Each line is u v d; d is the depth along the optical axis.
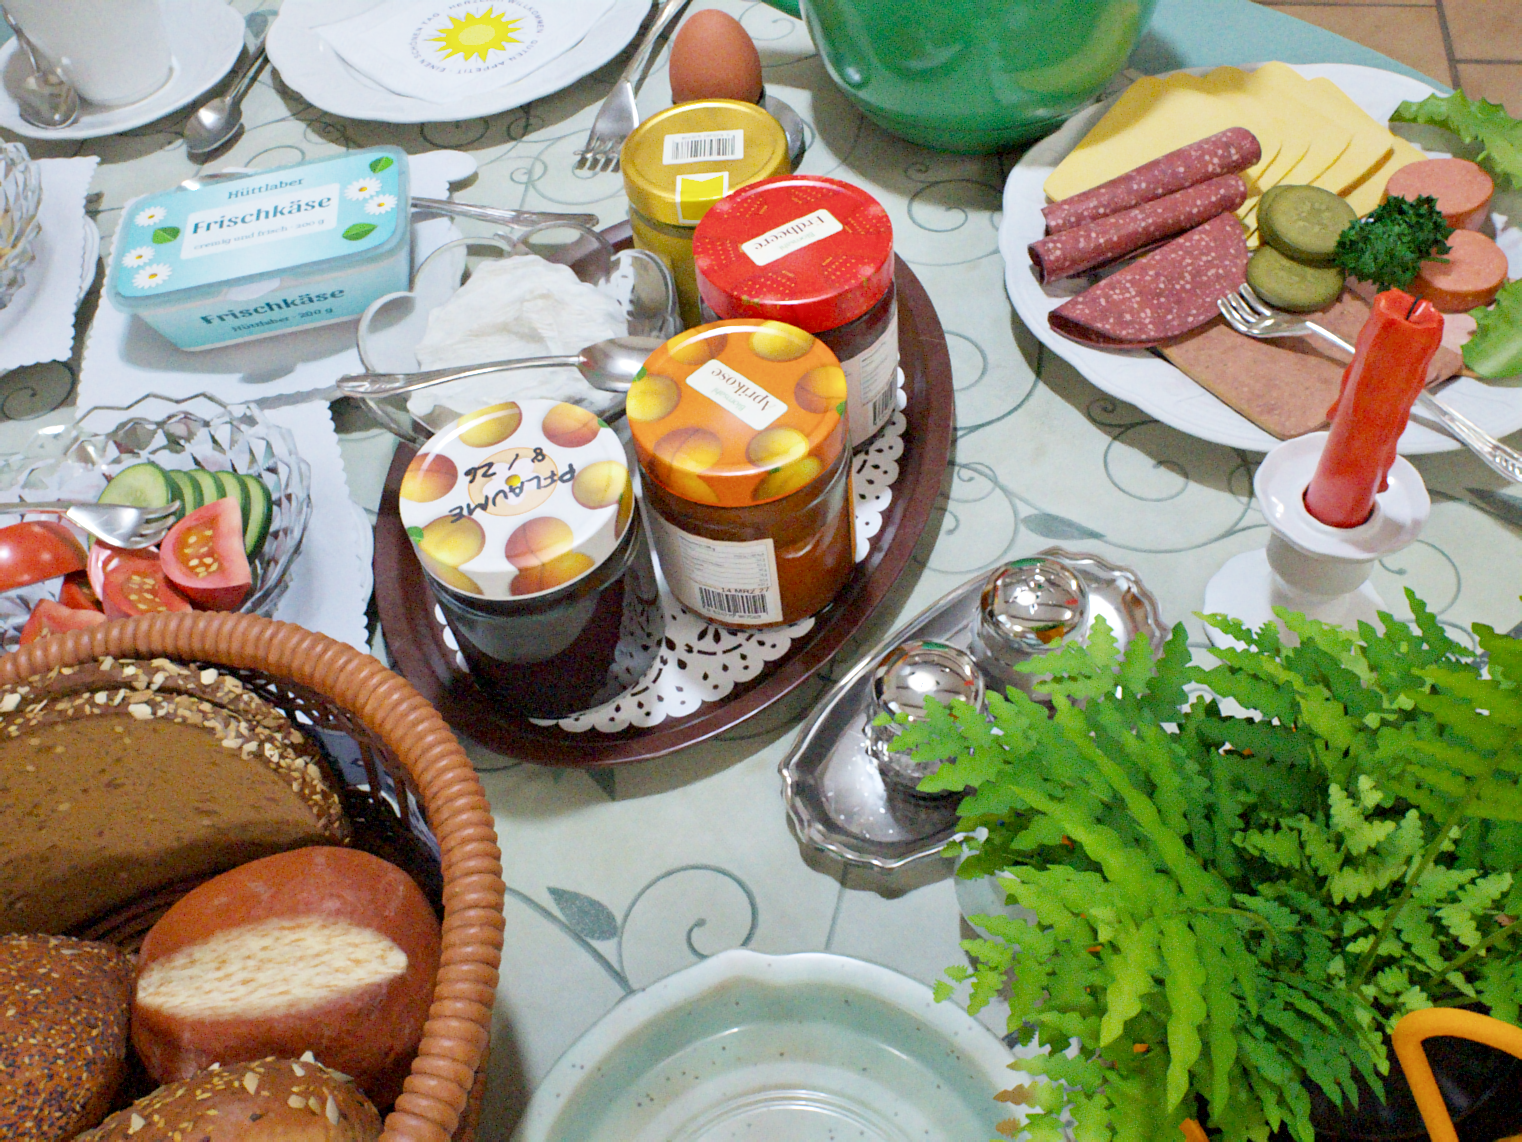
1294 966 0.329
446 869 0.367
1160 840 0.241
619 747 0.469
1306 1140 0.246
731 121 0.571
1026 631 0.444
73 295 0.627
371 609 0.531
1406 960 0.306
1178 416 0.526
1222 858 0.315
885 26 0.591
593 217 0.633
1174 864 0.240
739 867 0.453
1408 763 0.328
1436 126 0.626
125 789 0.420
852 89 0.641
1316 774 0.326
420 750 0.386
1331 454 0.419
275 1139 0.325
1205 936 0.235
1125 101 0.637
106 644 0.420
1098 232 0.572
